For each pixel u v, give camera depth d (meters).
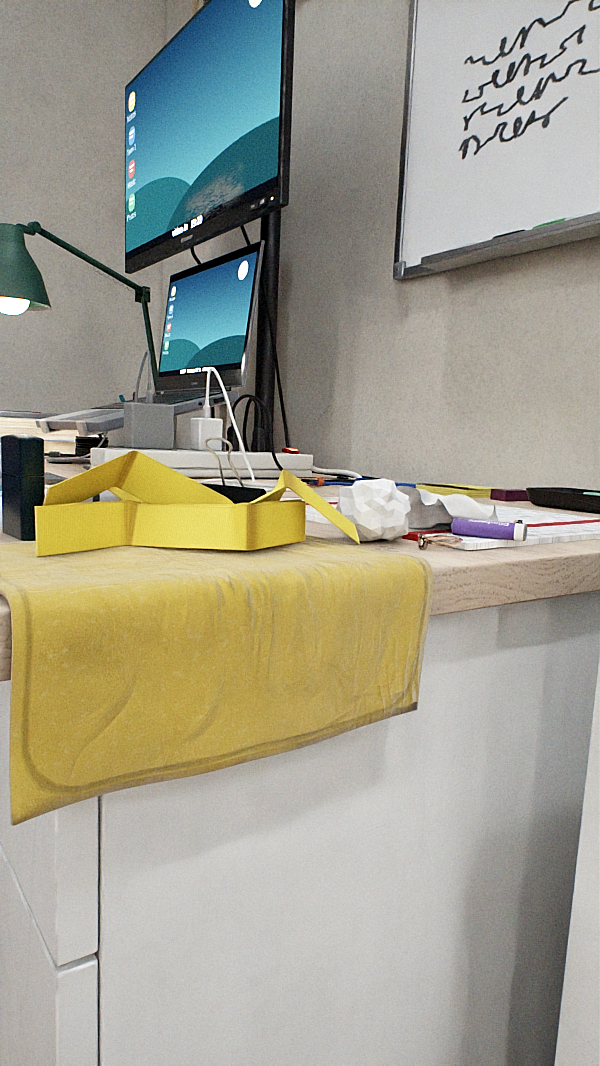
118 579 0.265
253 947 0.331
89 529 0.328
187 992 0.313
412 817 0.382
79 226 1.612
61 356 1.631
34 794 0.238
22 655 0.229
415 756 0.377
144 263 1.240
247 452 0.942
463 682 0.390
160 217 1.172
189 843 0.302
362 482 0.414
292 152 1.257
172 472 0.356
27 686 0.232
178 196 1.112
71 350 1.641
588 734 0.471
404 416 1.051
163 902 0.299
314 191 1.208
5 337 1.557
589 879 0.347
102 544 0.335
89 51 1.570
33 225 1.198
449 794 0.397
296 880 0.341
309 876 0.345
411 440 1.041
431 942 0.408
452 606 0.354
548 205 0.818
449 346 0.970
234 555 0.341
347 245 1.142
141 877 0.291
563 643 0.440
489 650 0.399
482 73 0.888
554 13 0.800
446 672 0.381
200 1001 0.318
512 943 0.456
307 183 1.224
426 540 0.395
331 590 0.301
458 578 0.353
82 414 1.093
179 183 1.107
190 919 0.308
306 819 0.339
